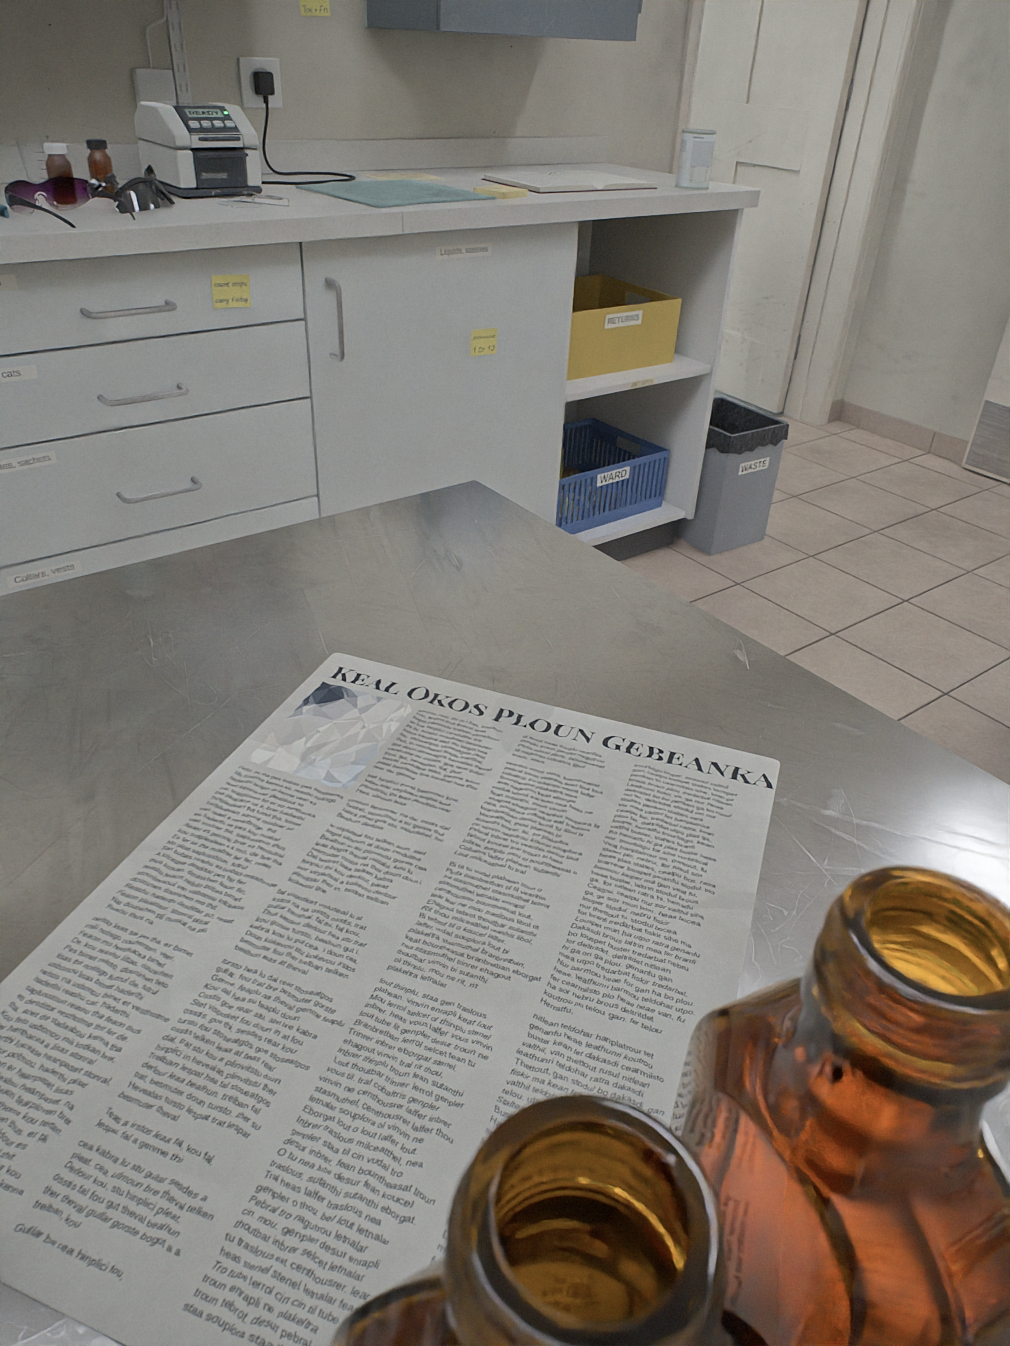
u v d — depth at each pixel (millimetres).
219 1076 275
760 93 3328
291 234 1539
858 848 367
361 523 590
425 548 565
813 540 2728
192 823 362
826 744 421
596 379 2206
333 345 1704
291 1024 291
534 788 387
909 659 2209
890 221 3249
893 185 3204
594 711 435
